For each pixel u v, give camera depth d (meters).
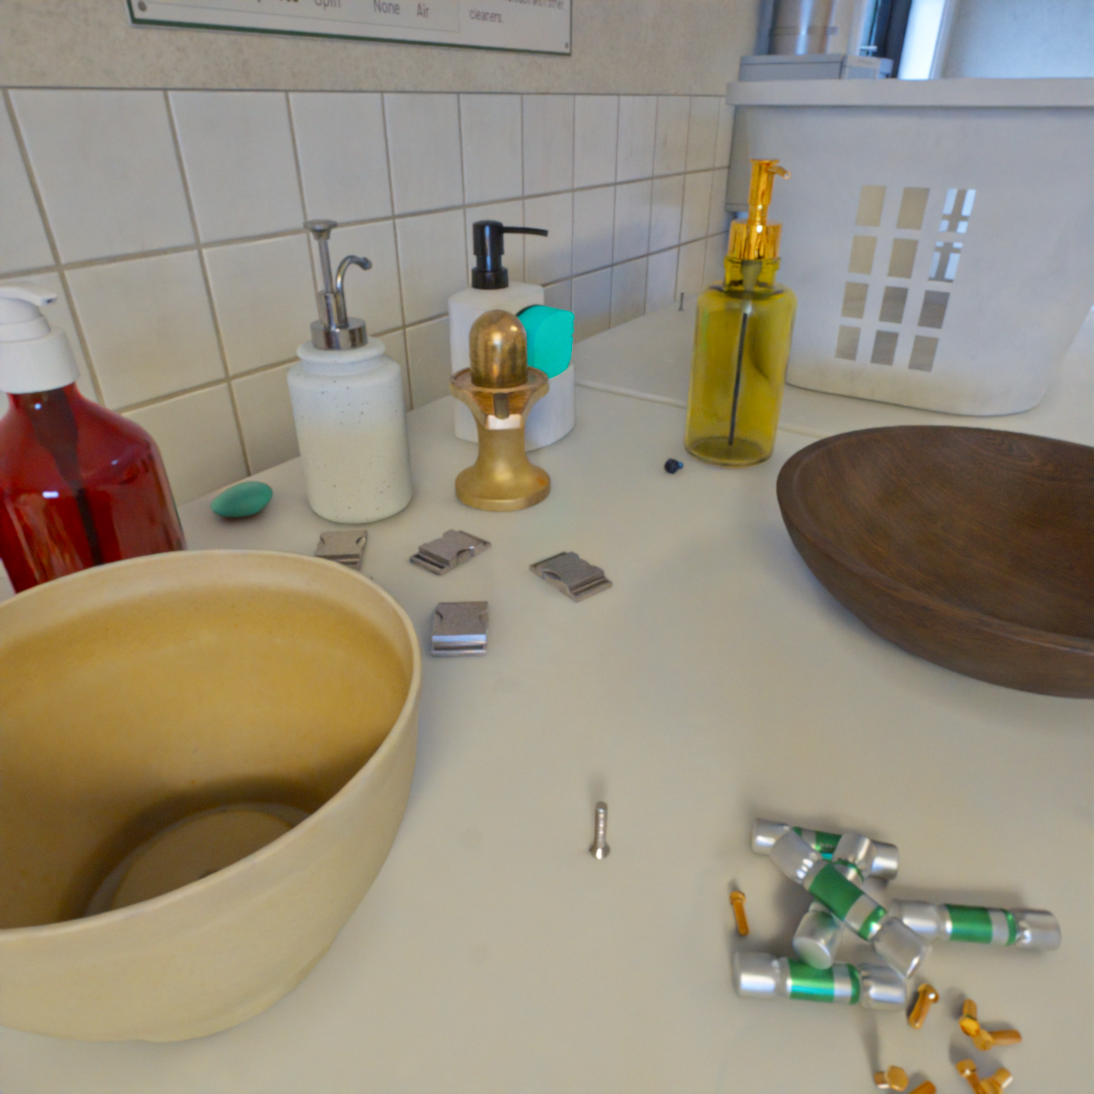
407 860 0.298
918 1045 0.240
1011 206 0.606
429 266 0.840
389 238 0.783
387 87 0.726
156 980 0.179
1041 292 0.636
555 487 0.586
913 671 0.397
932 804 0.322
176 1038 0.236
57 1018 0.180
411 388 0.874
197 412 0.664
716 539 0.517
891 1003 0.243
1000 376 0.688
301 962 0.218
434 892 0.286
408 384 0.867
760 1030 0.244
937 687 0.387
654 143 1.149
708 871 0.294
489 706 0.374
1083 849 0.303
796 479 0.438
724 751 0.348
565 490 0.581
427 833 0.309
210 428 0.679
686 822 0.314
